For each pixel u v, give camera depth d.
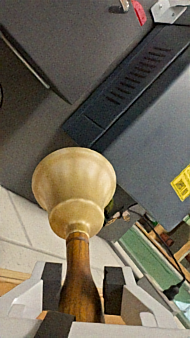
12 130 0.416
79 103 0.454
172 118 0.389
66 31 0.271
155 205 0.521
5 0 0.228
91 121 0.407
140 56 0.418
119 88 0.407
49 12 0.252
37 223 0.464
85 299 0.117
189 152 0.473
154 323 0.089
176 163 0.470
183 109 0.390
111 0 0.277
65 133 0.475
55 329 0.074
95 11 0.275
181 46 0.372
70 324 0.077
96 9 0.274
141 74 0.393
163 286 0.945
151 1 0.416
